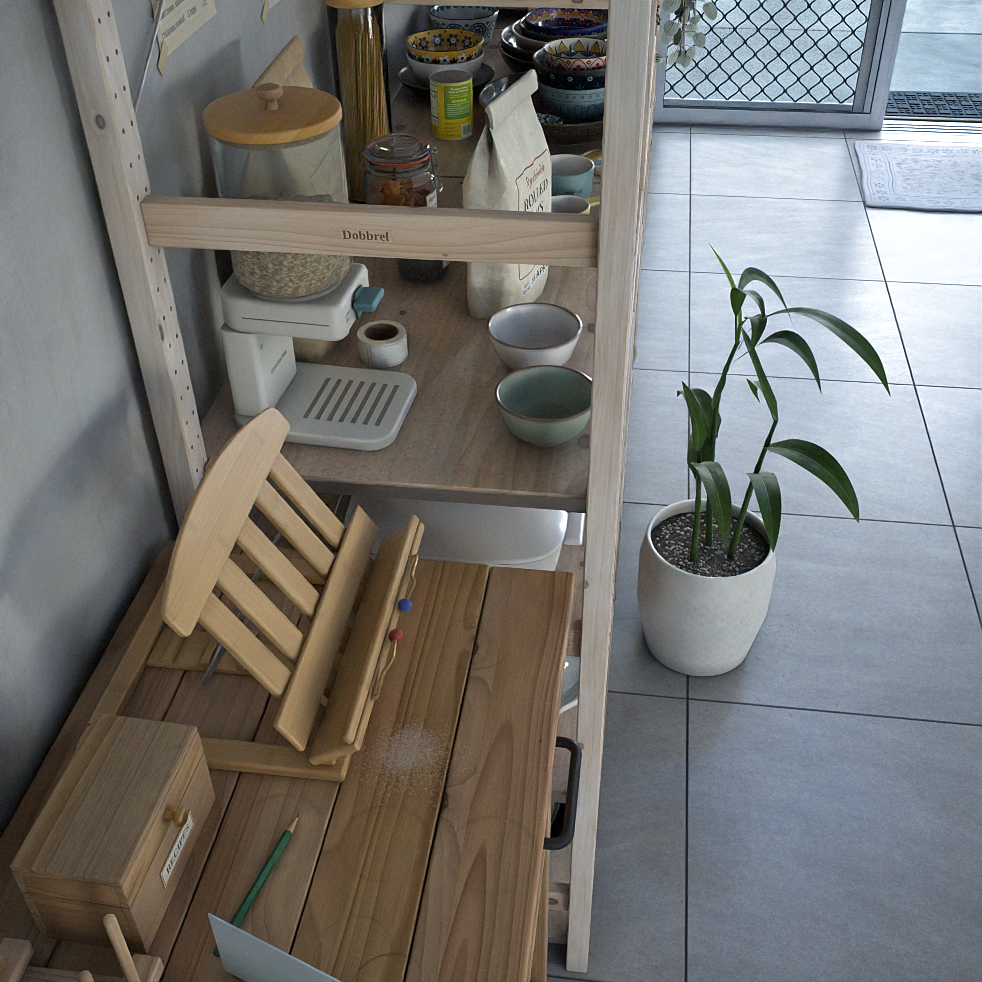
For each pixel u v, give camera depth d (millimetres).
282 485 1108
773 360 3198
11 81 940
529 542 1403
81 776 907
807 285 3541
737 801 2031
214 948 893
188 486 1277
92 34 977
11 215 955
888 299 3463
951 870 1915
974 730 2149
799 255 3702
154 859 886
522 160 1448
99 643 1174
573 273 1648
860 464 2810
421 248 1071
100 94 1009
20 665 1021
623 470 2231
